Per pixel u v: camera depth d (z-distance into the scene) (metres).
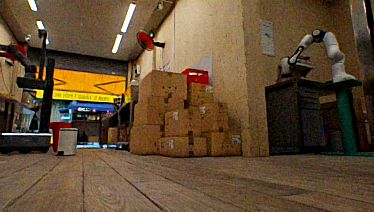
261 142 1.937
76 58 6.585
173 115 1.996
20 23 4.761
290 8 3.637
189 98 2.562
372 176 0.790
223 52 2.537
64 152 2.105
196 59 3.160
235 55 2.325
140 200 0.464
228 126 2.348
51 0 3.993
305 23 3.748
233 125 2.271
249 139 1.896
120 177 0.776
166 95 2.393
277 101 2.674
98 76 7.365
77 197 0.490
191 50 3.337
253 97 1.985
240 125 2.170
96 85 7.694
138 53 6.575
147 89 2.471
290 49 3.457
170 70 4.112
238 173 0.867
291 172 0.886
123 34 5.260
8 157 1.924
